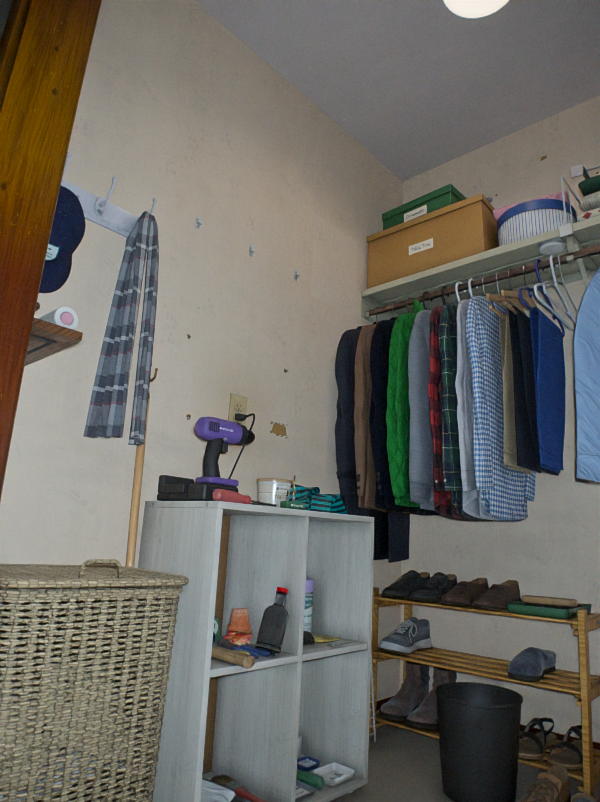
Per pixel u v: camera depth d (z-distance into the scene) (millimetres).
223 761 1427
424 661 1810
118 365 1345
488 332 1787
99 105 1496
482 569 2032
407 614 2139
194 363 1624
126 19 1602
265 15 1869
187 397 1589
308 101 2235
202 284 1688
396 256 2240
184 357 1600
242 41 1979
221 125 1841
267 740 1343
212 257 1733
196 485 1304
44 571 1074
